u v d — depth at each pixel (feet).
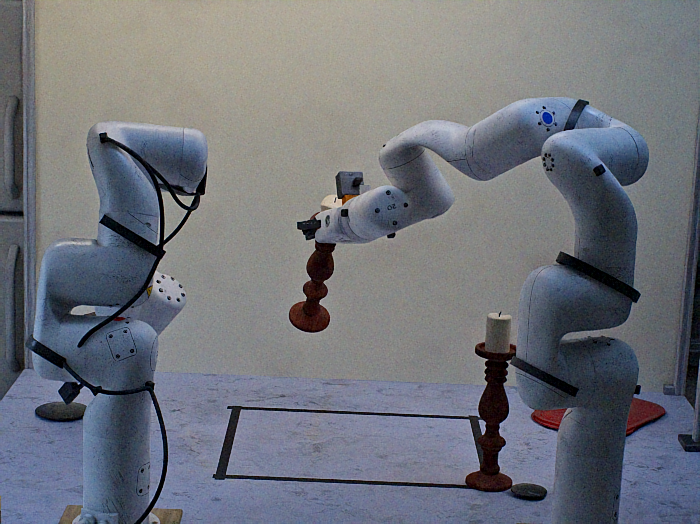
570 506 6.990
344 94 9.364
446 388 9.665
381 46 9.298
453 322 9.682
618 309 6.779
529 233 9.552
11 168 10.033
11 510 7.422
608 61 9.313
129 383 6.834
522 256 9.585
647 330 9.688
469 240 9.564
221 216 9.536
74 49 9.310
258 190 9.499
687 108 9.374
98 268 6.857
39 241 9.577
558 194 9.497
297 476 8.032
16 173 10.206
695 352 10.596
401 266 9.603
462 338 9.705
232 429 8.719
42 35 9.292
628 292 6.782
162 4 9.248
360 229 7.819
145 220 6.923
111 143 6.978
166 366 9.755
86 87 9.361
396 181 7.751
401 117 9.394
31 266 9.547
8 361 10.333
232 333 9.704
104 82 9.354
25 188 9.437
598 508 6.963
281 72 9.336
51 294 6.877
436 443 8.633
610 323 6.814
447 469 8.229
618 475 6.988
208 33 9.285
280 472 8.079
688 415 9.332
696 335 12.037
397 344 9.716
